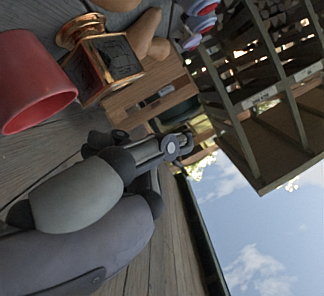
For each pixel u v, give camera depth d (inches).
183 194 96.10
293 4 59.47
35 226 2.01
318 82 57.56
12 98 6.43
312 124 67.36
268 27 52.82
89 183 2.49
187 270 40.14
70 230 2.17
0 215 10.29
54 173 17.71
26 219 2.03
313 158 53.07
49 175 16.88
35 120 10.01
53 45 10.40
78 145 24.87
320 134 61.36
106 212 2.58
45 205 2.13
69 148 22.45
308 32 52.43
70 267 2.01
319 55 67.19
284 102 88.59
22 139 15.53
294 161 58.98
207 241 57.72
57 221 2.10
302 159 57.76
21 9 6.12
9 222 1.98
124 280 18.82
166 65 23.47
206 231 68.14
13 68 6.48
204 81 64.22
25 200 2.25
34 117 9.97
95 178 2.58
